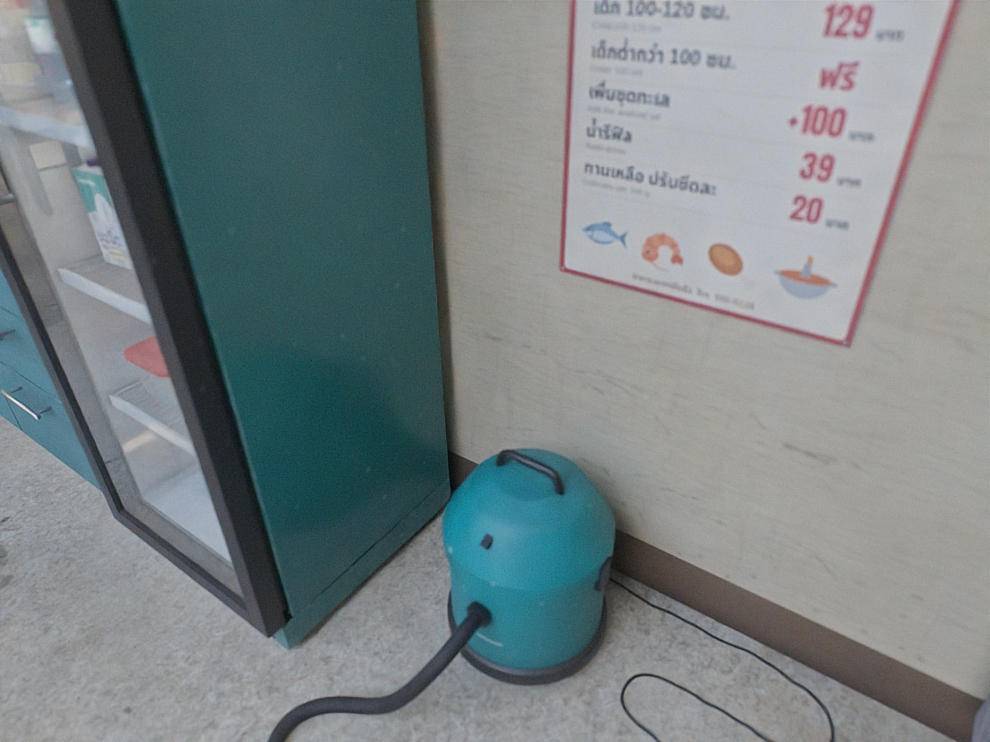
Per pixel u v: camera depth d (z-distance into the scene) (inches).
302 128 41.49
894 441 42.91
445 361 65.54
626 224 46.99
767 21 36.37
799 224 40.18
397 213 50.95
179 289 37.97
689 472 53.93
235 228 39.76
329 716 52.98
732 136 40.15
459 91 50.28
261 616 52.29
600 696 54.03
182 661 57.26
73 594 63.38
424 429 63.17
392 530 64.00
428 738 51.40
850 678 53.83
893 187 36.44
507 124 49.12
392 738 51.44
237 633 59.50
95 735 51.99
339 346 50.19
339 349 50.29
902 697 51.67
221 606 61.96
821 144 37.55
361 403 54.35
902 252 37.73
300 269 44.81
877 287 39.33
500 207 52.97
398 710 53.31
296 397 48.14
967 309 37.12
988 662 46.08
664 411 52.62
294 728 52.21
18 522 71.45
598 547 48.73
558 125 46.73
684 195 43.56
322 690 54.84
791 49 36.31
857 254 39.05
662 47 40.18
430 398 62.40
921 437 41.79
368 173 47.21
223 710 53.53
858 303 40.25
